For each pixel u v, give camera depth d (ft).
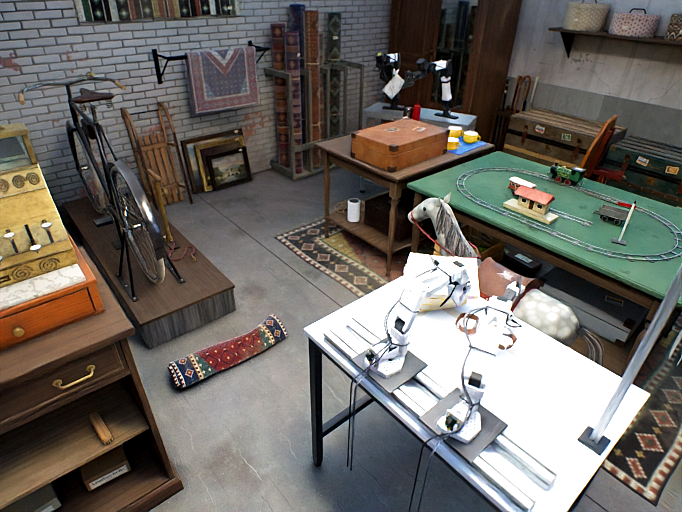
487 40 13.371
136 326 8.202
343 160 9.657
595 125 12.252
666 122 11.864
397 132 9.032
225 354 7.420
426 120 11.610
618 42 12.092
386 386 3.864
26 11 9.327
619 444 6.320
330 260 10.388
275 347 7.964
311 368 4.994
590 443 3.518
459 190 8.018
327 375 7.421
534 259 9.056
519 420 3.750
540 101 14.373
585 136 11.620
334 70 14.615
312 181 14.388
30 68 9.802
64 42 10.008
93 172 9.451
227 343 7.537
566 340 5.288
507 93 15.163
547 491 3.221
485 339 3.457
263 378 7.346
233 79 11.933
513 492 3.083
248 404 6.893
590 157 9.883
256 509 5.519
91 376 4.181
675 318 7.754
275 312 8.790
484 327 3.490
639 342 6.004
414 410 3.677
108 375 4.288
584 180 8.547
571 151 12.039
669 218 7.223
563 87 13.659
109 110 11.257
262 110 14.145
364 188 13.636
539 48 13.811
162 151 12.303
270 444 6.305
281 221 12.031
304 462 6.076
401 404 3.820
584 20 11.602
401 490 5.753
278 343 8.051
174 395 7.015
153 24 11.048
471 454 3.313
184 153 12.903
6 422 3.805
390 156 8.415
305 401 6.959
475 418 3.531
